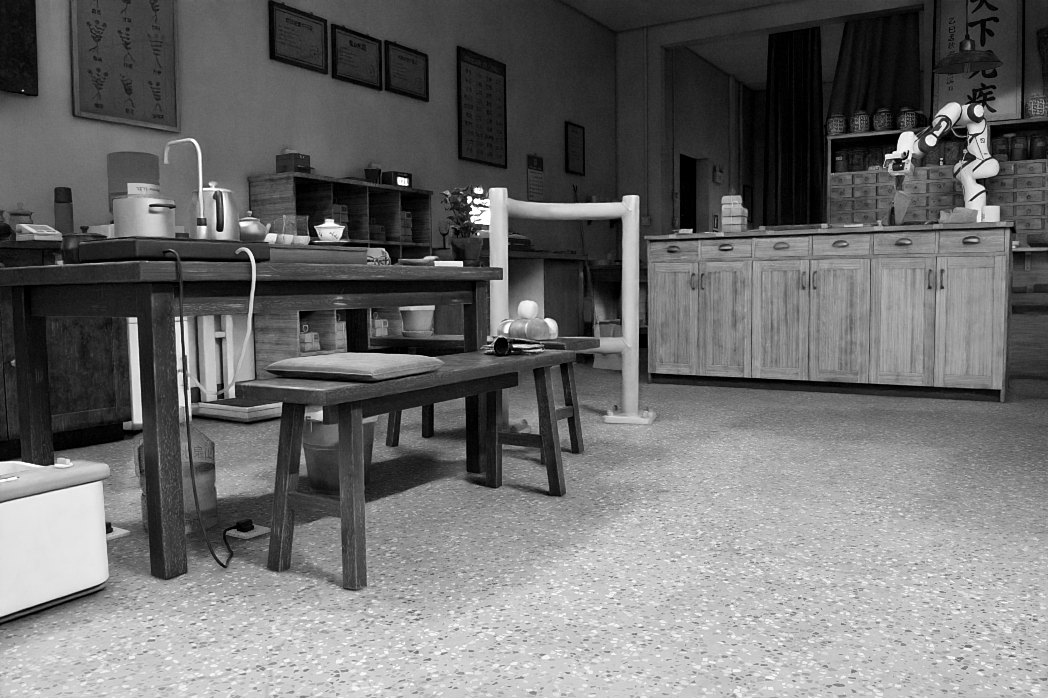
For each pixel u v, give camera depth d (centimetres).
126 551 207.1
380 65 551.7
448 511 243.1
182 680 137.9
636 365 397.8
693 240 526.0
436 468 300.9
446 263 271.7
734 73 1002.4
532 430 377.7
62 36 372.3
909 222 476.4
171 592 178.8
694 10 786.0
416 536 218.9
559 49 757.5
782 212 804.5
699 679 137.0
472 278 277.1
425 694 133.2
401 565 196.0
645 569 191.3
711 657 145.2
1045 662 139.3
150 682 137.1
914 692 130.6
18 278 201.3
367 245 500.9
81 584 172.3
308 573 190.8
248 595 177.1
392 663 144.4
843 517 230.6
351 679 138.5
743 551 202.9
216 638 155.0
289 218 450.4
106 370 353.2
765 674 138.3
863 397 470.2
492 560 199.0
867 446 329.8
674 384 543.0
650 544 209.7
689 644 150.7
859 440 342.6
